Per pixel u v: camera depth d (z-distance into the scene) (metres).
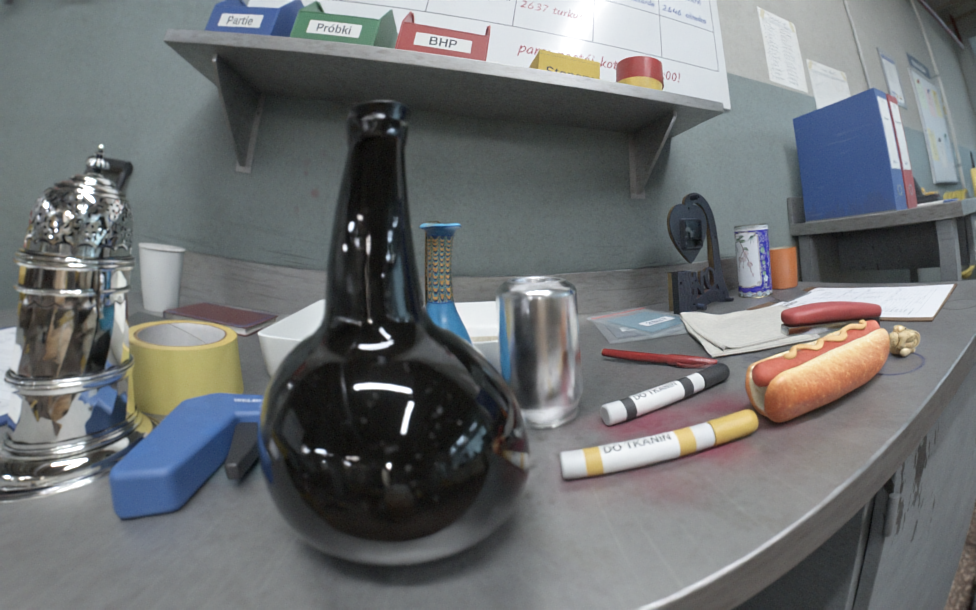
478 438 0.102
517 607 0.058
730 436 0.187
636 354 0.361
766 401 0.203
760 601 0.223
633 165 0.786
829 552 0.192
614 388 0.292
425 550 0.061
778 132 1.084
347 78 0.424
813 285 0.750
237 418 0.084
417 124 0.572
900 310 0.417
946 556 0.236
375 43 0.411
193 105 0.316
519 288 0.236
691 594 0.072
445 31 0.467
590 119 0.696
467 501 0.081
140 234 0.206
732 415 0.200
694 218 0.673
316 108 0.471
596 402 0.261
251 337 0.225
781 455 0.166
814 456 0.158
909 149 1.675
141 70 0.236
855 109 0.870
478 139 0.628
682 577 0.081
